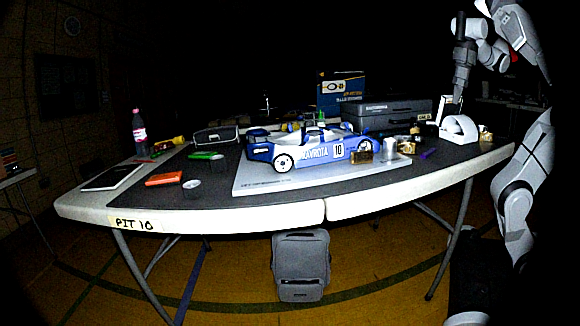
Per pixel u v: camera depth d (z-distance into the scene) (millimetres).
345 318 539
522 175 238
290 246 663
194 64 6971
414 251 764
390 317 469
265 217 296
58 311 385
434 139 463
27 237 809
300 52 11647
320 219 299
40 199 1115
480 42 328
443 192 1149
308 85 12097
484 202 825
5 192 654
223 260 1002
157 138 4322
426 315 398
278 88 12147
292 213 294
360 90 1112
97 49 2180
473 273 348
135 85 3525
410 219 1026
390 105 642
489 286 257
